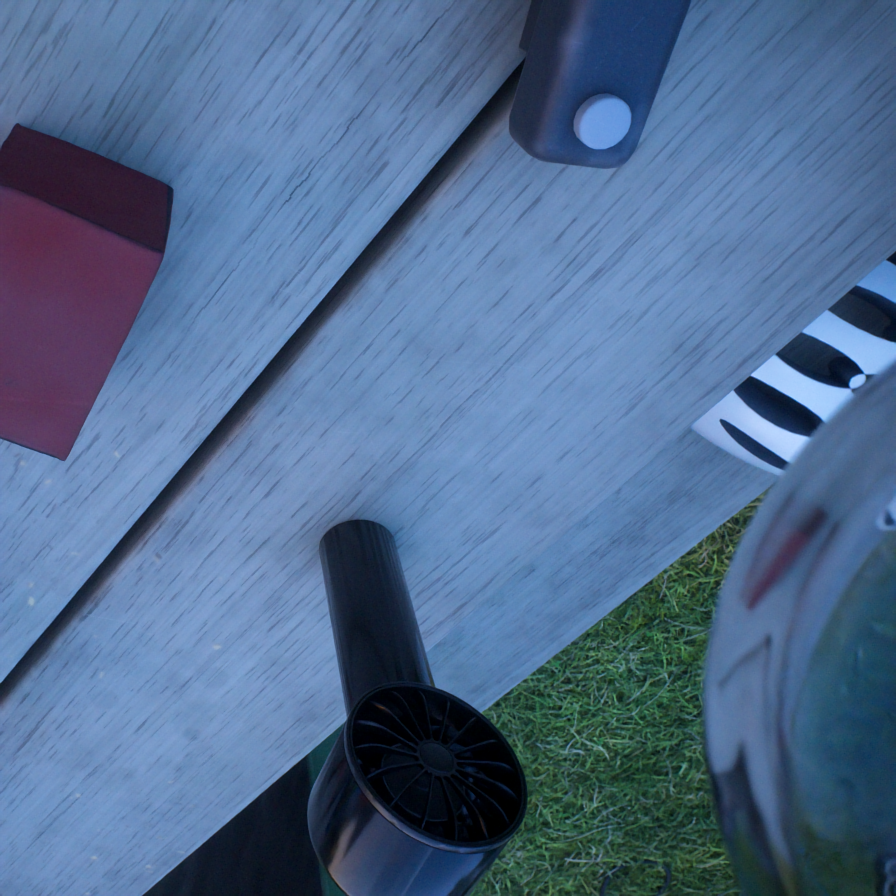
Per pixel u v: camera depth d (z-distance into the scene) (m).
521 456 0.335
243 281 0.294
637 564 0.770
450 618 0.380
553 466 0.338
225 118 0.266
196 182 0.276
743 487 0.727
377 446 0.331
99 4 0.249
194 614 0.376
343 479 0.339
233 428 0.331
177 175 0.275
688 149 0.274
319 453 0.332
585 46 0.218
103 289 0.239
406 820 0.234
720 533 1.334
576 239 0.289
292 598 0.372
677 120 0.269
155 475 0.336
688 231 0.288
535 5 0.246
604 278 0.296
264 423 0.325
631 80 0.222
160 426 0.324
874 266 0.297
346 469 0.337
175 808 0.448
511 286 0.297
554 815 1.706
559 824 1.709
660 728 1.570
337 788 0.252
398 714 0.282
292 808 0.708
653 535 0.752
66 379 0.254
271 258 0.290
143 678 0.396
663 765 1.622
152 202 0.258
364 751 0.252
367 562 0.328
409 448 0.332
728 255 0.293
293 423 0.325
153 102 0.263
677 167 0.277
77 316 0.243
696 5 0.252
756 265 0.295
